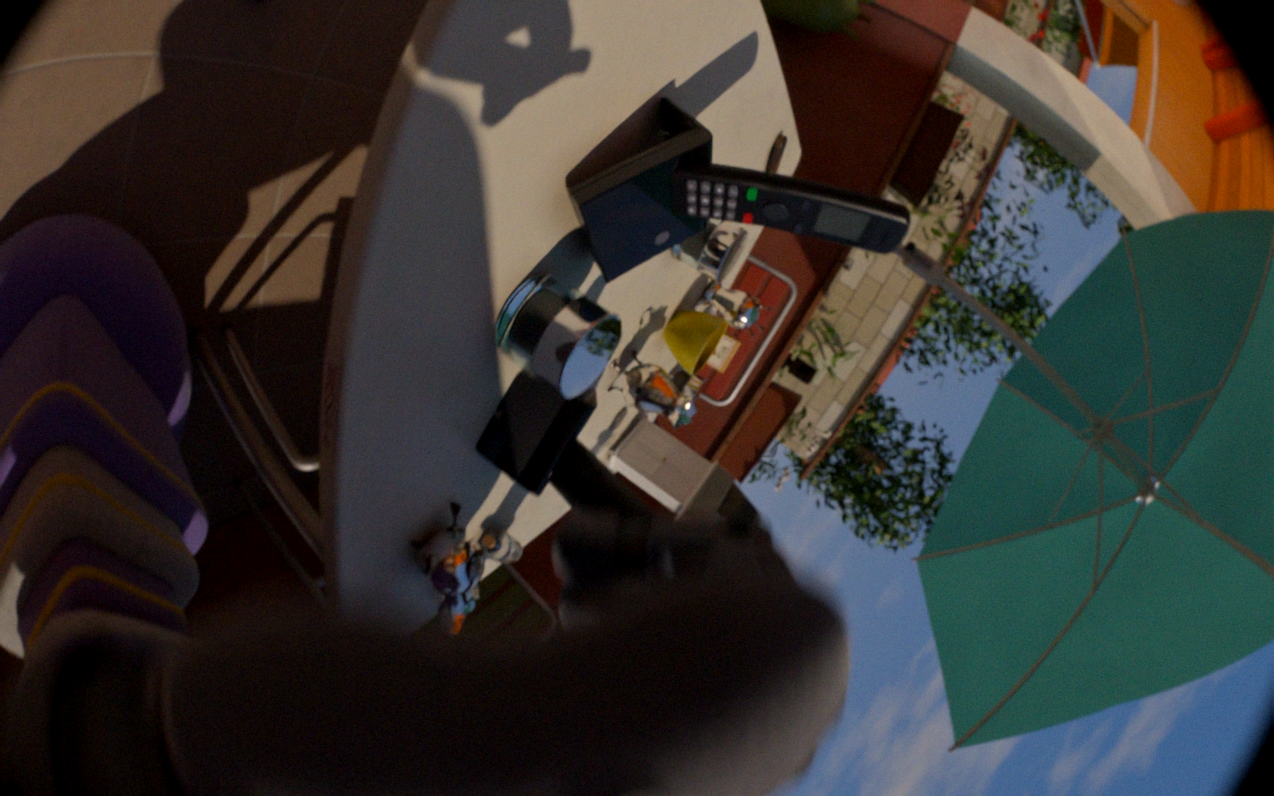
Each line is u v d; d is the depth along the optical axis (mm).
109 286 293
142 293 358
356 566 302
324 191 687
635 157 245
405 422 267
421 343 238
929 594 1446
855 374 3843
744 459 1994
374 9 479
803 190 235
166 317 422
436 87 139
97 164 230
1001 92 1057
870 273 3539
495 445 370
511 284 278
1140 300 861
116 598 188
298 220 676
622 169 244
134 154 289
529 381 360
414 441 287
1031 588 1018
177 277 495
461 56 136
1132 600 541
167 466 354
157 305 396
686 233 327
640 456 810
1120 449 812
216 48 298
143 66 201
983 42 916
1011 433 1581
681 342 619
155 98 262
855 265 3582
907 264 1059
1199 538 385
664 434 837
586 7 160
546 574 1336
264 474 475
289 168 585
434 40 122
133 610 206
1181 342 604
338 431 219
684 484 791
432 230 193
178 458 413
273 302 732
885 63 1196
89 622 94
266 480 475
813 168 1490
